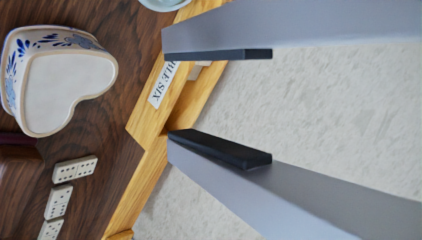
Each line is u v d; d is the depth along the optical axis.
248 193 0.055
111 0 0.281
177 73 0.348
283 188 0.051
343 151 0.364
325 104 0.374
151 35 0.338
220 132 0.453
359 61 0.353
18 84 0.215
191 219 0.485
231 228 0.446
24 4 0.230
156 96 0.366
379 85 0.342
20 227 0.367
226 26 0.056
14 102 0.226
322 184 0.053
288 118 0.398
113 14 0.291
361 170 0.354
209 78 0.393
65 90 0.244
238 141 0.438
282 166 0.062
